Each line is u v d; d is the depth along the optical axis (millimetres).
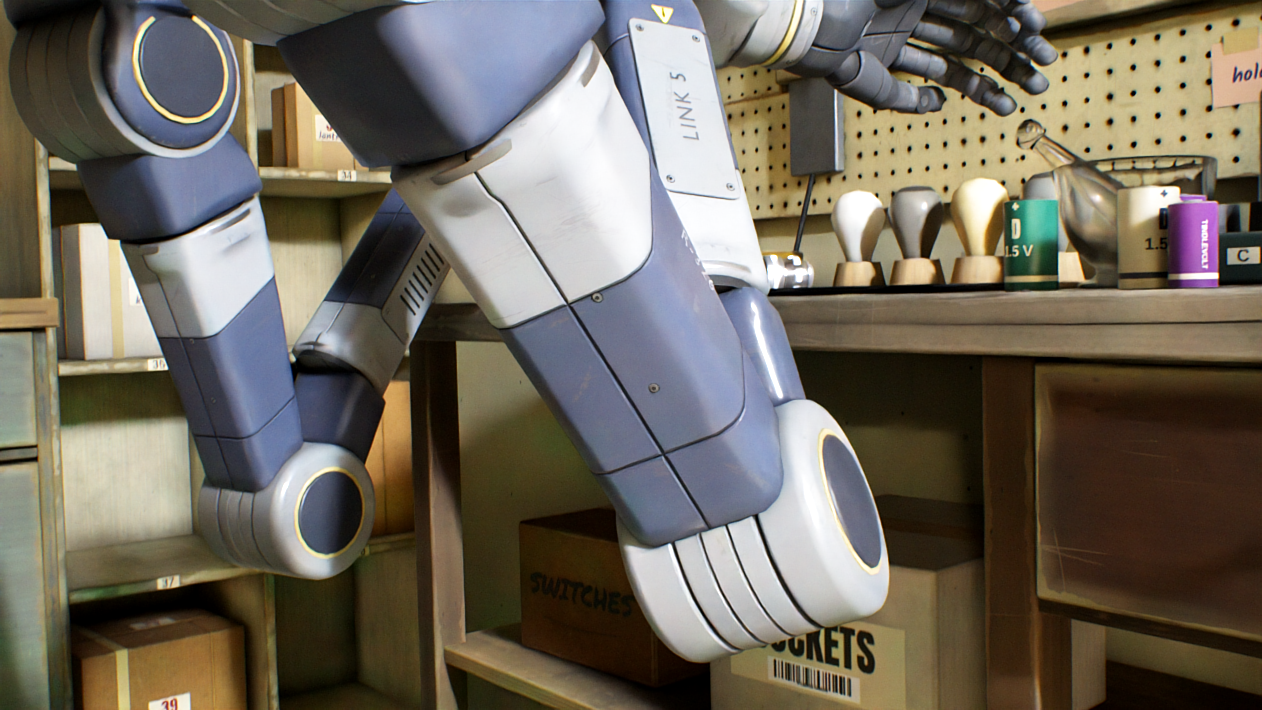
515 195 412
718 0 630
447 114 384
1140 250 733
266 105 2509
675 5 601
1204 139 1190
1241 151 1163
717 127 570
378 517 2345
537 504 2144
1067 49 1298
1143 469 699
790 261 1313
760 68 1649
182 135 731
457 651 1369
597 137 413
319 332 878
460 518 1400
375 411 883
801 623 485
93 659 2024
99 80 695
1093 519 725
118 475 2346
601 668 1280
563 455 2076
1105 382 715
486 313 444
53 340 1937
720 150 563
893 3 691
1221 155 1178
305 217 2565
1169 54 1213
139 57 701
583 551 1292
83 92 699
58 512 1947
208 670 2155
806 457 473
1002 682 801
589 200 411
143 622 2230
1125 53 1248
